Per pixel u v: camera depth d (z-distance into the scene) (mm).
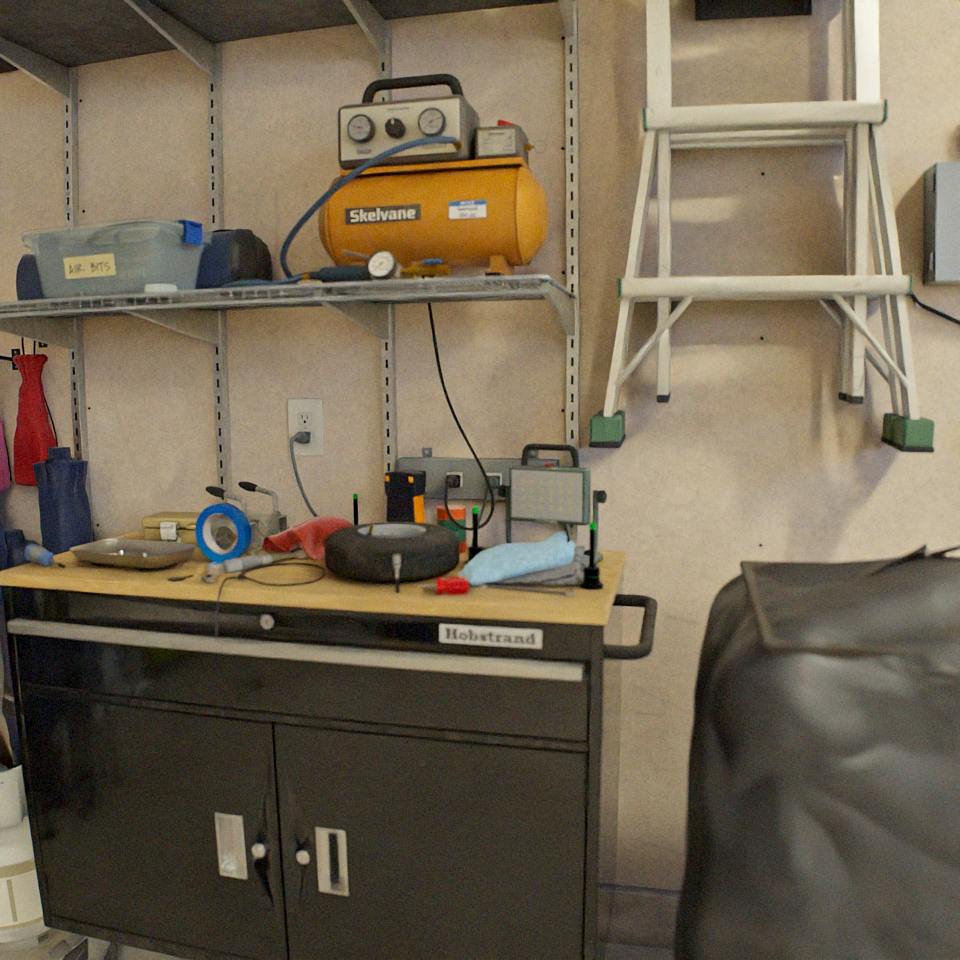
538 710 1427
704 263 1777
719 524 1835
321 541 1805
